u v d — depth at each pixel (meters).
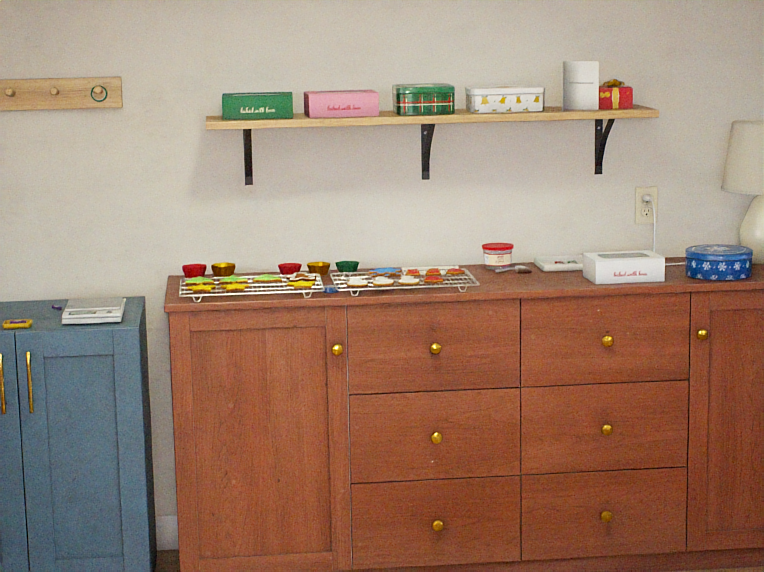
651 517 4.596
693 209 4.918
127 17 4.633
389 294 4.405
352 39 4.713
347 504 4.492
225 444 4.431
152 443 4.870
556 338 4.469
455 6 4.728
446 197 4.829
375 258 4.840
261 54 4.693
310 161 4.765
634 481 4.571
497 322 4.442
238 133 4.728
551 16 4.764
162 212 4.746
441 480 4.508
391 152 4.786
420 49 4.740
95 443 4.379
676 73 4.835
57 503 4.398
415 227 4.836
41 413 4.340
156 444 4.872
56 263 4.740
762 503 4.634
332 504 4.487
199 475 4.439
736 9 4.819
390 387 4.443
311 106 4.540
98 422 4.369
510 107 4.602
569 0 4.761
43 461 4.364
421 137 4.785
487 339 4.448
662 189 4.896
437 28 4.734
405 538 4.528
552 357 4.478
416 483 4.502
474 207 4.844
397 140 4.782
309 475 4.473
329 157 4.769
